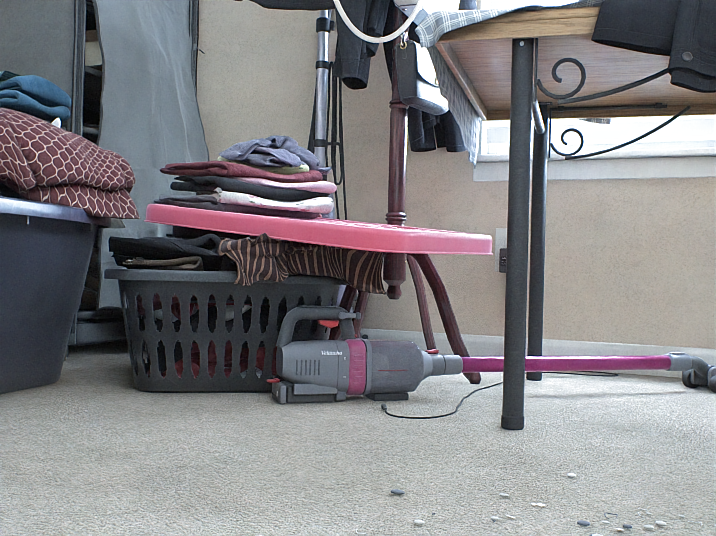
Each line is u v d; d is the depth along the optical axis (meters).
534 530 0.852
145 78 2.429
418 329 2.531
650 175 2.256
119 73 2.347
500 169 2.423
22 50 2.346
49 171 1.529
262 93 2.765
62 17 2.294
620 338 2.293
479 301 2.455
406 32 2.105
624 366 1.876
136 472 1.045
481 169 2.446
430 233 1.600
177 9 2.726
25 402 1.540
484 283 2.450
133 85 2.398
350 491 0.983
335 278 1.706
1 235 1.431
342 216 2.640
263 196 1.824
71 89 2.277
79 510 0.878
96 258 2.694
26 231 1.488
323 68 2.411
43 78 2.162
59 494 0.936
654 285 2.259
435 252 1.612
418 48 2.023
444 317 2.018
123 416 1.426
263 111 2.763
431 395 1.769
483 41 1.510
